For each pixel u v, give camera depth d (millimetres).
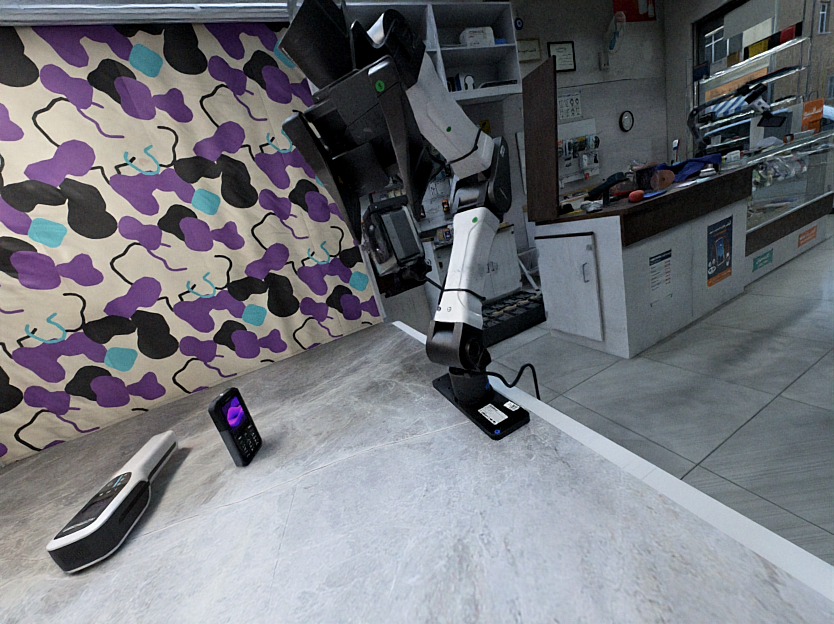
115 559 385
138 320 822
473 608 243
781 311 1818
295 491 415
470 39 2940
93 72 719
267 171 894
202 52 793
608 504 292
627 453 342
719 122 4157
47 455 746
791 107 2453
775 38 3470
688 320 1937
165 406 855
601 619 218
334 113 278
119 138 754
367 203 3048
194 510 431
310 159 271
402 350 791
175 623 292
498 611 237
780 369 1392
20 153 690
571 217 1788
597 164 4180
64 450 748
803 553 225
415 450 430
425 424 479
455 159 472
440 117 404
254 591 301
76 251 754
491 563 270
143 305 824
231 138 846
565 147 3847
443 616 243
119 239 783
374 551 308
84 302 770
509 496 326
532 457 367
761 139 2632
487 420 435
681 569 233
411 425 486
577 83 3875
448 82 3062
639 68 4254
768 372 1392
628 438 1253
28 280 725
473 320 444
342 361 828
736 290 2117
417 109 394
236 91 833
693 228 1802
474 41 2958
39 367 755
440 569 276
